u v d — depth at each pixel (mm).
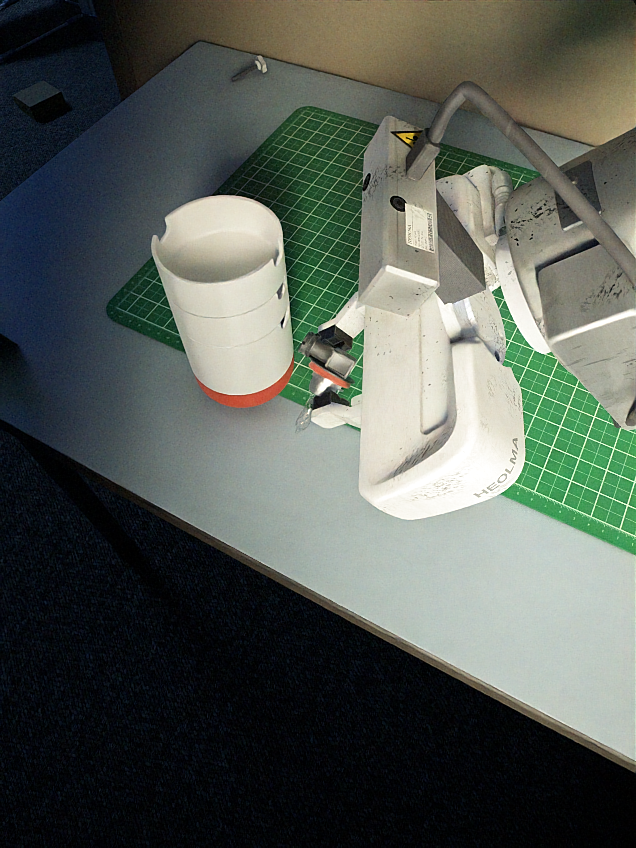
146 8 1004
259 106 868
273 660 1171
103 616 1224
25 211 761
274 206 746
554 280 239
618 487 535
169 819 1034
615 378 251
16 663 1178
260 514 534
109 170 799
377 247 241
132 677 1160
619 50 717
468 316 310
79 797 1054
